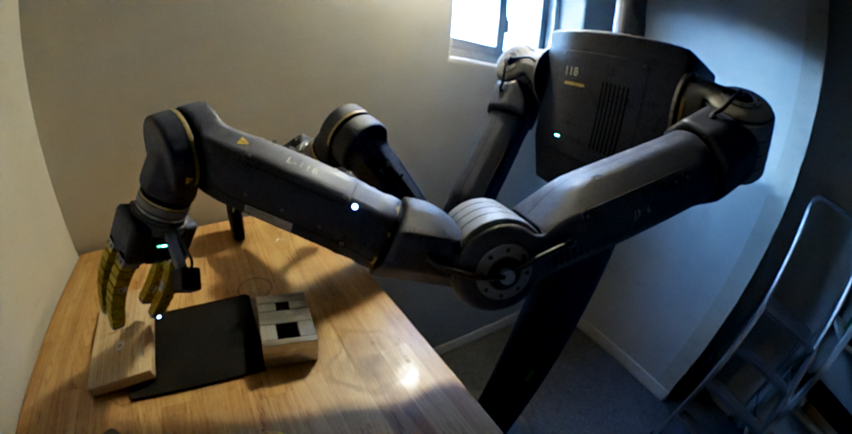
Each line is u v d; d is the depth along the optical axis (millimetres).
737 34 503
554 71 487
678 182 238
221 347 425
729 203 793
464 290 310
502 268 289
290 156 294
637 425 1121
